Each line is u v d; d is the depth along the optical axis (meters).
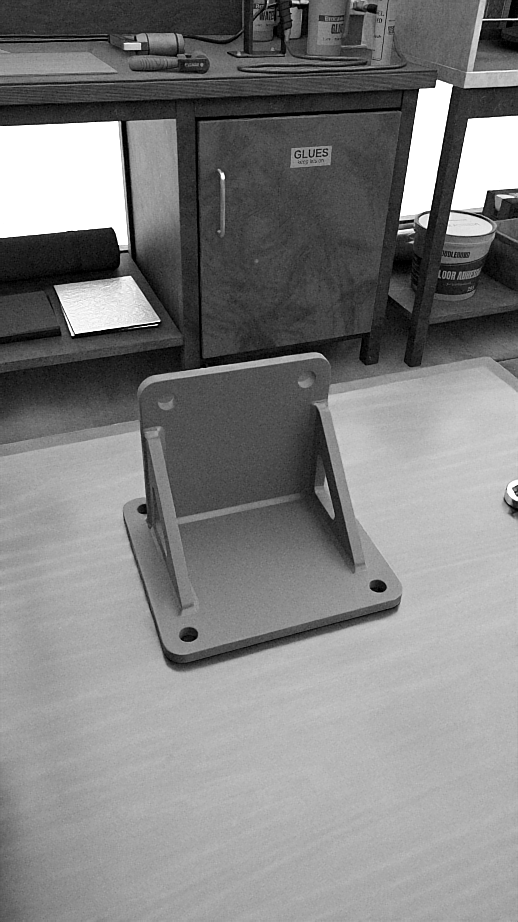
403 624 0.440
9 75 1.618
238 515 0.503
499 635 0.436
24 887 0.315
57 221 2.860
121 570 0.468
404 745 0.375
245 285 2.087
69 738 0.372
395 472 0.562
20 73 1.632
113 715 0.383
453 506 0.531
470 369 0.698
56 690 0.394
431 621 0.443
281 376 0.454
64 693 0.393
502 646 0.429
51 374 2.336
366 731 0.381
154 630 0.430
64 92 1.617
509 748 0.376
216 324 2.125
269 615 0.431
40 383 2.289
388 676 0.409
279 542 0.482
